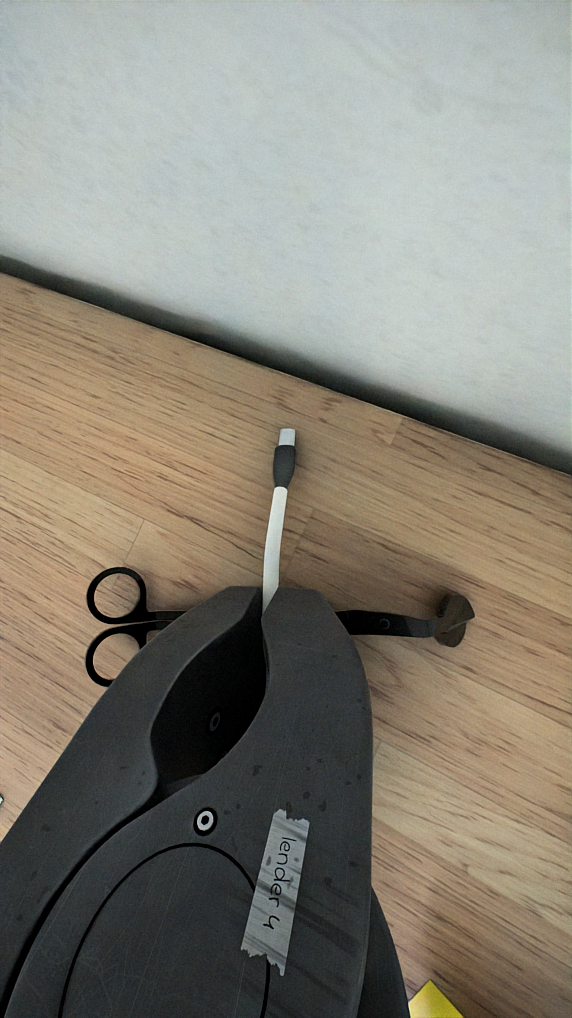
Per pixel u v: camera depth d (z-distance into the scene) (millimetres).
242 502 195
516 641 165
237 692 125
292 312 177
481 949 154
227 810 67
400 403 219
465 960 155
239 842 63
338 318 165
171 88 100
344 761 73
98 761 77
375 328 161
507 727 162
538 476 171
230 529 194
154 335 216
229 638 116
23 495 219
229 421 201
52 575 210
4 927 56
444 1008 154
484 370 156
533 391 155
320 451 190
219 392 204
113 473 210
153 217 154
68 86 113
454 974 155
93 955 53
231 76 90
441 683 168
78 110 119
